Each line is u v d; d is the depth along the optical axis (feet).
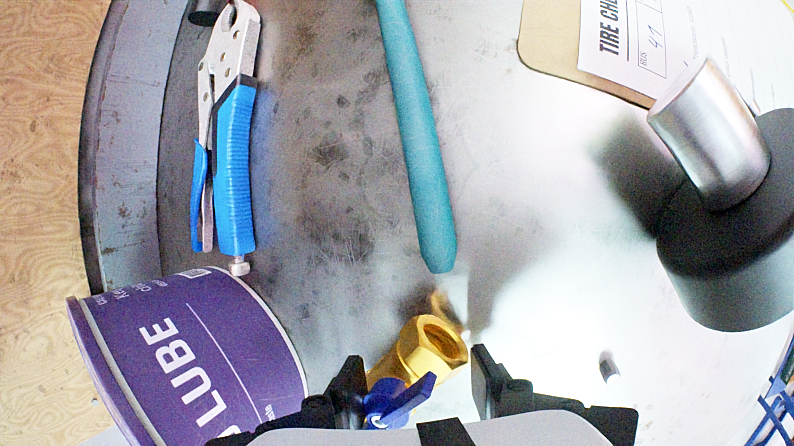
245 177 0.617
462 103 0.454
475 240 0.478
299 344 0.655
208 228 0.675
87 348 0.255
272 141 0.601
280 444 0.192
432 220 0.436
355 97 0.519
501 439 0.176
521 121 0.424
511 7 0.392
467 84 0.445
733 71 0.210
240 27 0.531
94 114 0.573
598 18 0.326
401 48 0.409
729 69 0.215
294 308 0.641
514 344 0.474
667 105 0.195
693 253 0.198
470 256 0.484
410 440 0.197
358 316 0.580
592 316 0.416
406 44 0.409
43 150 0.376
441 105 0.466
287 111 0.577
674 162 0.328
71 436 0.346
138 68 0.629
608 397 0.410
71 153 0.486
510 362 0.480
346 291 0.581
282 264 0.634
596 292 0.411
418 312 0.532
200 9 0.527
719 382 0.282
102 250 0.633
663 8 0.260
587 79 0.363
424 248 0.452
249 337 0.565
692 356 0.327
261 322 0.619
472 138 0.457
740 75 0.201
